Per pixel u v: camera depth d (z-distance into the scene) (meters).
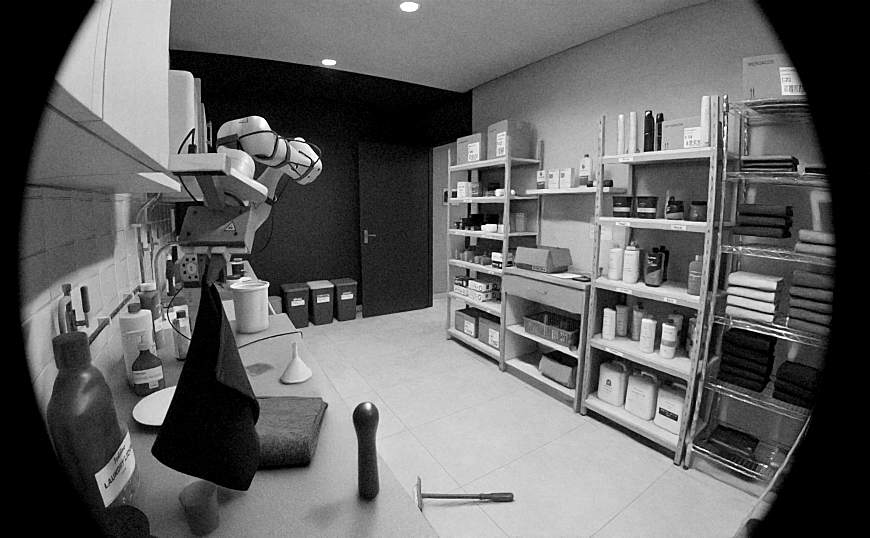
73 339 0.459
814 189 1.527
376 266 4.719
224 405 0.542
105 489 0.453
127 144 0.338
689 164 2.115
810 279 1.359
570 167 2.943
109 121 0.254
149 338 0.941
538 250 2.829
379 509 0.571
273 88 3.841
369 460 0.582
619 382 2.320
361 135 4.788
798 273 1.423
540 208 3.231
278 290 4.470
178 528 0.496
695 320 2.085
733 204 1.899
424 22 2.480
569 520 1.601
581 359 2.457
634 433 2.243
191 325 1.010
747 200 1.863
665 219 2.094
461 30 2.600
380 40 2.766
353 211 4.857
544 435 2.278
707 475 1.786
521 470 1.964
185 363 0.523
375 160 4.539
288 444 0.663
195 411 0.516
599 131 2.227
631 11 2.172
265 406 0.782
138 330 0.878
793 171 1.437
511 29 2.561
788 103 1.388
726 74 1.875
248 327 1.385
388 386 2.937
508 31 2.595
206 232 0.567
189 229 0.565
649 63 2.285
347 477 0.644
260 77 3.475
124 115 0.302
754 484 1.632
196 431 0.516
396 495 0.603
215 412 0.533
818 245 1.327
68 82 0.161
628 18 2.267
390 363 3.370
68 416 0.415
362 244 4.589
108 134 0.283
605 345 2.305
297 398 0.818
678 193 2.050
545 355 2.913
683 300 1.857
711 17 1.887
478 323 3.649
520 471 1.957
